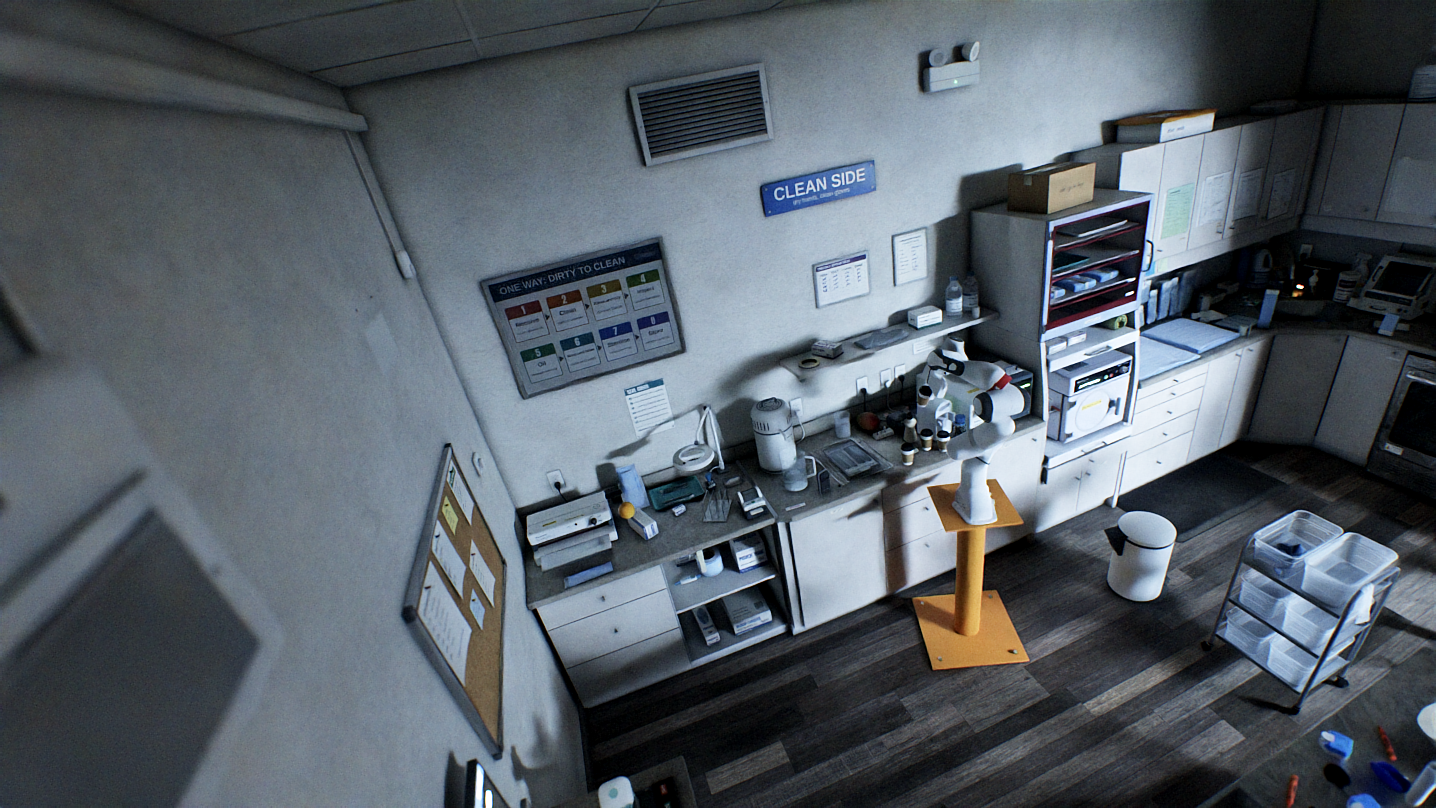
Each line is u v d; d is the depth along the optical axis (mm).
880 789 2378
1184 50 3130
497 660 1836
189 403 815
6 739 318
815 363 2941
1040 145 3084
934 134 2873
